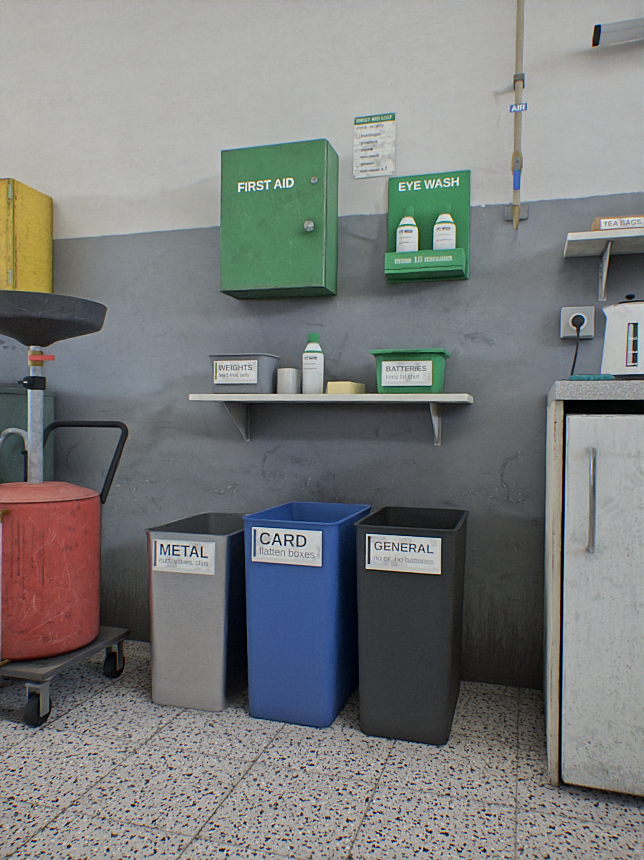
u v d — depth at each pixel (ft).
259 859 4.110
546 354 6.715
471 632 6.960
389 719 5.662
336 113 7.319
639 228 5.862
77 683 6.804
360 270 7.260
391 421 7.179
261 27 7.561
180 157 7.874
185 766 5.194
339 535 5.875
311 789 4.889
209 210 7.774
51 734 5.705
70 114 8.303
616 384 4.705
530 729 5.897
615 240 6.020
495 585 6.884
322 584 5.786
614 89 6.512
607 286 6.546
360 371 7.272
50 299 5.987
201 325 7.820
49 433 7.402
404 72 7.099
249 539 5.980
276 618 5.928
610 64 6.520
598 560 4.737
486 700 6.497
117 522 8.177
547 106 6.690
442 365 6.567
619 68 6.498
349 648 6.385
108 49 8.136
